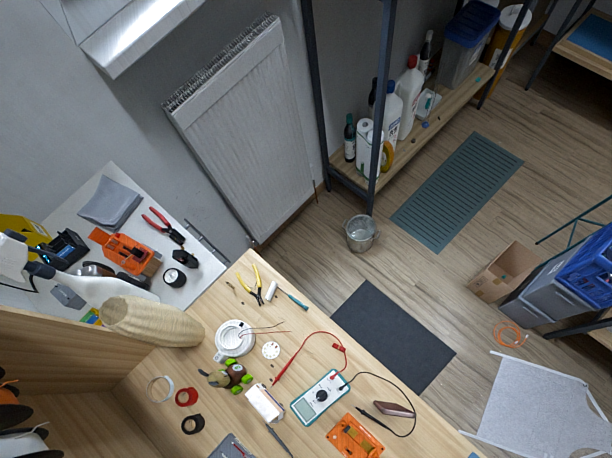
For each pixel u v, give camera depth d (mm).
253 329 500
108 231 572
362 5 889
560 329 1202
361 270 1341
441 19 1223
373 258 1347
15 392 246
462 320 1248
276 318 500
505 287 1077
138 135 680
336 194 1437
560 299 934
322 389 430
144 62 597
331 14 833
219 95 694
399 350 1242
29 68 490
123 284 440
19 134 535
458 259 1307
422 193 1387
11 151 542
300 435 456
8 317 288
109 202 575
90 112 588
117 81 586
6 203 588
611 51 1201
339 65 984
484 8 1100
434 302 1276
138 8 520
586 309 889
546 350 1190
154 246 554
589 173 1332
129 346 456
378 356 1246
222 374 415
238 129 796
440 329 1249
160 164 765
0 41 450
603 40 1216
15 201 597
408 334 1253
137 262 490
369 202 1233
